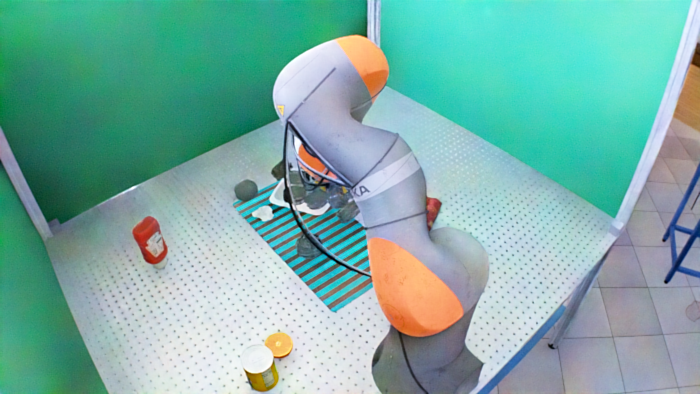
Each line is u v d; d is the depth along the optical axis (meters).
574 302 1.791
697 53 4.256
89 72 1.360
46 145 1.373
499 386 1.881
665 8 1.079
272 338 1.195
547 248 1.449
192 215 1.579
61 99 1.337
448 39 1.786
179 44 1.528
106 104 1.457
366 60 0.834
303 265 1.414
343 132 0.829
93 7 1.261
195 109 1.706
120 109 1.502
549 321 1.841
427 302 0.821
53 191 1.466
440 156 1.803
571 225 1.521
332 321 1.270
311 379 1.141
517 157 1.786
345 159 0.840
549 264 1.400
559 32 1.401
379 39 2.086
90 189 1.566
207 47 1.606
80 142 1.456
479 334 1.228
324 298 1.325
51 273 1.273
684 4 1.028
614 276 2.289
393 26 1.985
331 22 1.912
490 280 1.363
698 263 2.313
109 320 1.256
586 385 1.846
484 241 1.478
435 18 1.785
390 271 0.835
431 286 0.822
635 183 1.375
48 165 1.410
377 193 0.842
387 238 0.841
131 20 1.368
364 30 2.054
